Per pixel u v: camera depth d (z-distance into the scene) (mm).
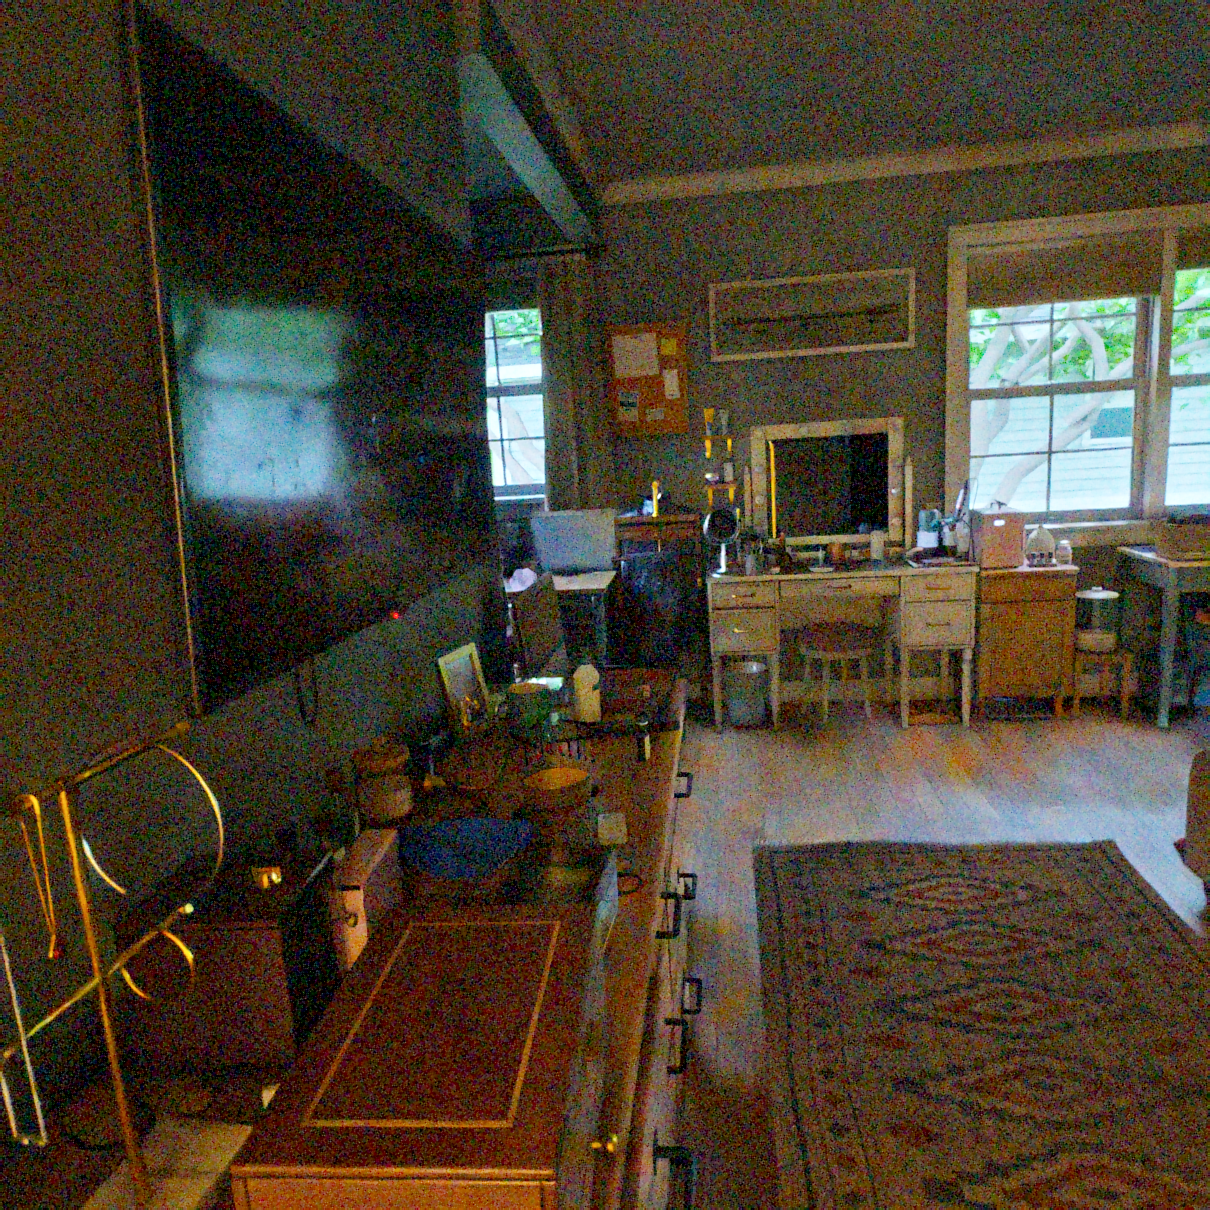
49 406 800
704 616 4267
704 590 4461
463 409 1463
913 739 3875
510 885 913
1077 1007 2056
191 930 753
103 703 855
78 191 847
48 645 788
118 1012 860
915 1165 1647
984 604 3903
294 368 882
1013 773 3437
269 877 806
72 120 842
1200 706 4063
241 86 771
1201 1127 1692
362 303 1042
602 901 907
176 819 960
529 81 2657
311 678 1281
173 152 680
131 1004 769
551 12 2434
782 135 3569
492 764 1503
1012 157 3878
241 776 1089
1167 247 3889
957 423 4133
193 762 994
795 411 4228
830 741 3916
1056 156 3861
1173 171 3824
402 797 1283
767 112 3301
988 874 2680
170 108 674
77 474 832
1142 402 4096
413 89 1817
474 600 2119
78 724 821
